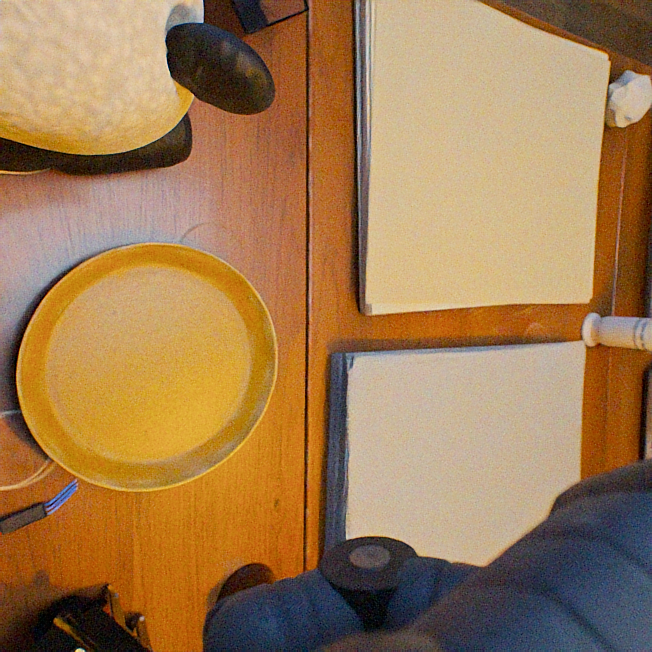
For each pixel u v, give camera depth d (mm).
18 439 488
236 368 595
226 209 581
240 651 65
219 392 586
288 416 647
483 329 844
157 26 264
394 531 700
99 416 518
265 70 289
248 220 596
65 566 520
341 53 650
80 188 499
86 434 513
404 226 693
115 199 517
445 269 744
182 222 554
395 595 70
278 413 638
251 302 585
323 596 71
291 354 642
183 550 585
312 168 639
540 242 864
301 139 627
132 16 252
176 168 547
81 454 507
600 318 999
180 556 584
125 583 553
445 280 746
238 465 614
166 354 549
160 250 524
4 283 472
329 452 683
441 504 748
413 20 674
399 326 741
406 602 69
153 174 535
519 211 827
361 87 660
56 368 494
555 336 958
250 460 622
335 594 71
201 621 605
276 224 617
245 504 623
